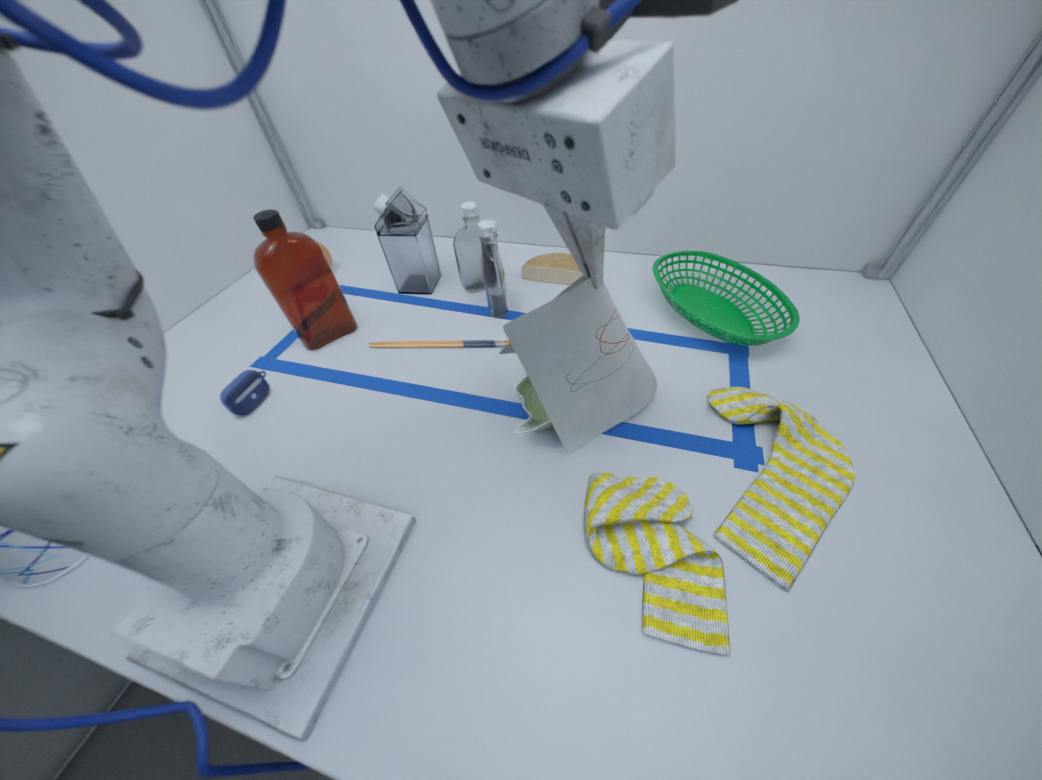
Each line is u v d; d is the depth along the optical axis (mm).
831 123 579
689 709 322
